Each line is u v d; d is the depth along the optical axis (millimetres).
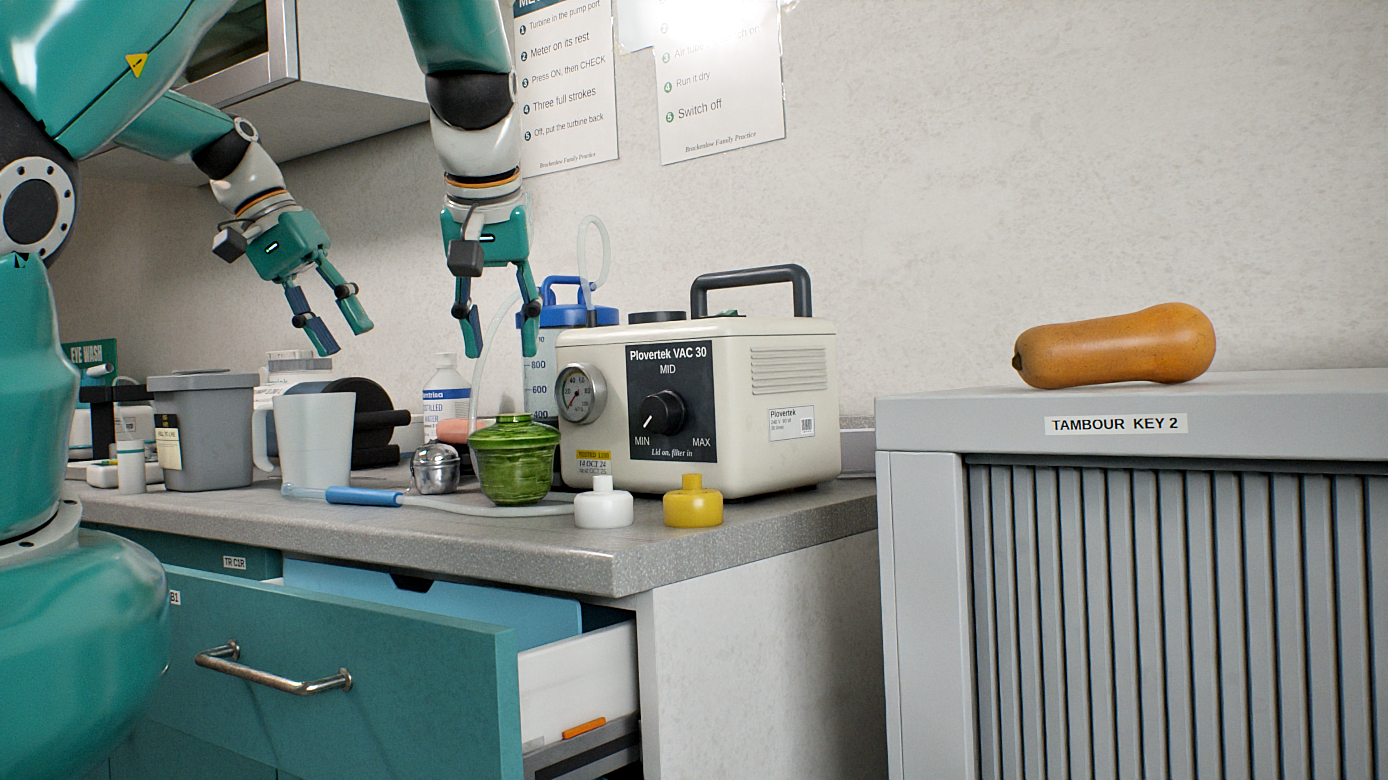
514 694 708
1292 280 1029
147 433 2057
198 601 951
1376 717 633
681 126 1495
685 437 1013
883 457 803
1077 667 743
